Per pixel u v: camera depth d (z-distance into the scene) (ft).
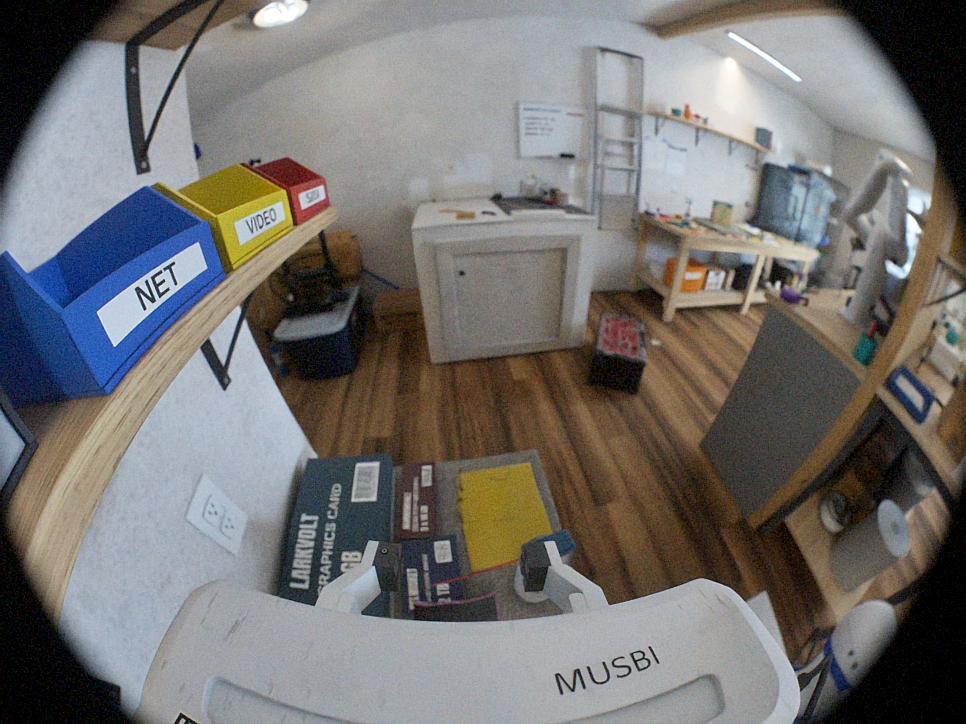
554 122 6.462
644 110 6.115
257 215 0.593
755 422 3.319
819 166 5.905
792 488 2.514
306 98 5.281
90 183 0.377
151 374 0.280
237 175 0.659
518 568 1.116
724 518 3.419
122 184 0.525
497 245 5.467
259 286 5.800
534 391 6.055
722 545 3.095
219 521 0.952
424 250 5.424
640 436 4.943
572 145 6.848
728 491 3.760
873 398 1.565
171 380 0.321
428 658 0.201
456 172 7.039
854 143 4.825
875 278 1.777
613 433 5.065
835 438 1.943
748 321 7.862
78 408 0.184
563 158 6.913
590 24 4.811
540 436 5.156
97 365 0.192
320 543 1.355
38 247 0.229
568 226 5.467
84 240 0.319
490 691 0.168
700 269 7.389
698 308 8.553
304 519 1.462
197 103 3.684
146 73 0.422
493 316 6.415
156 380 0.289
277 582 1.214
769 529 2.845
